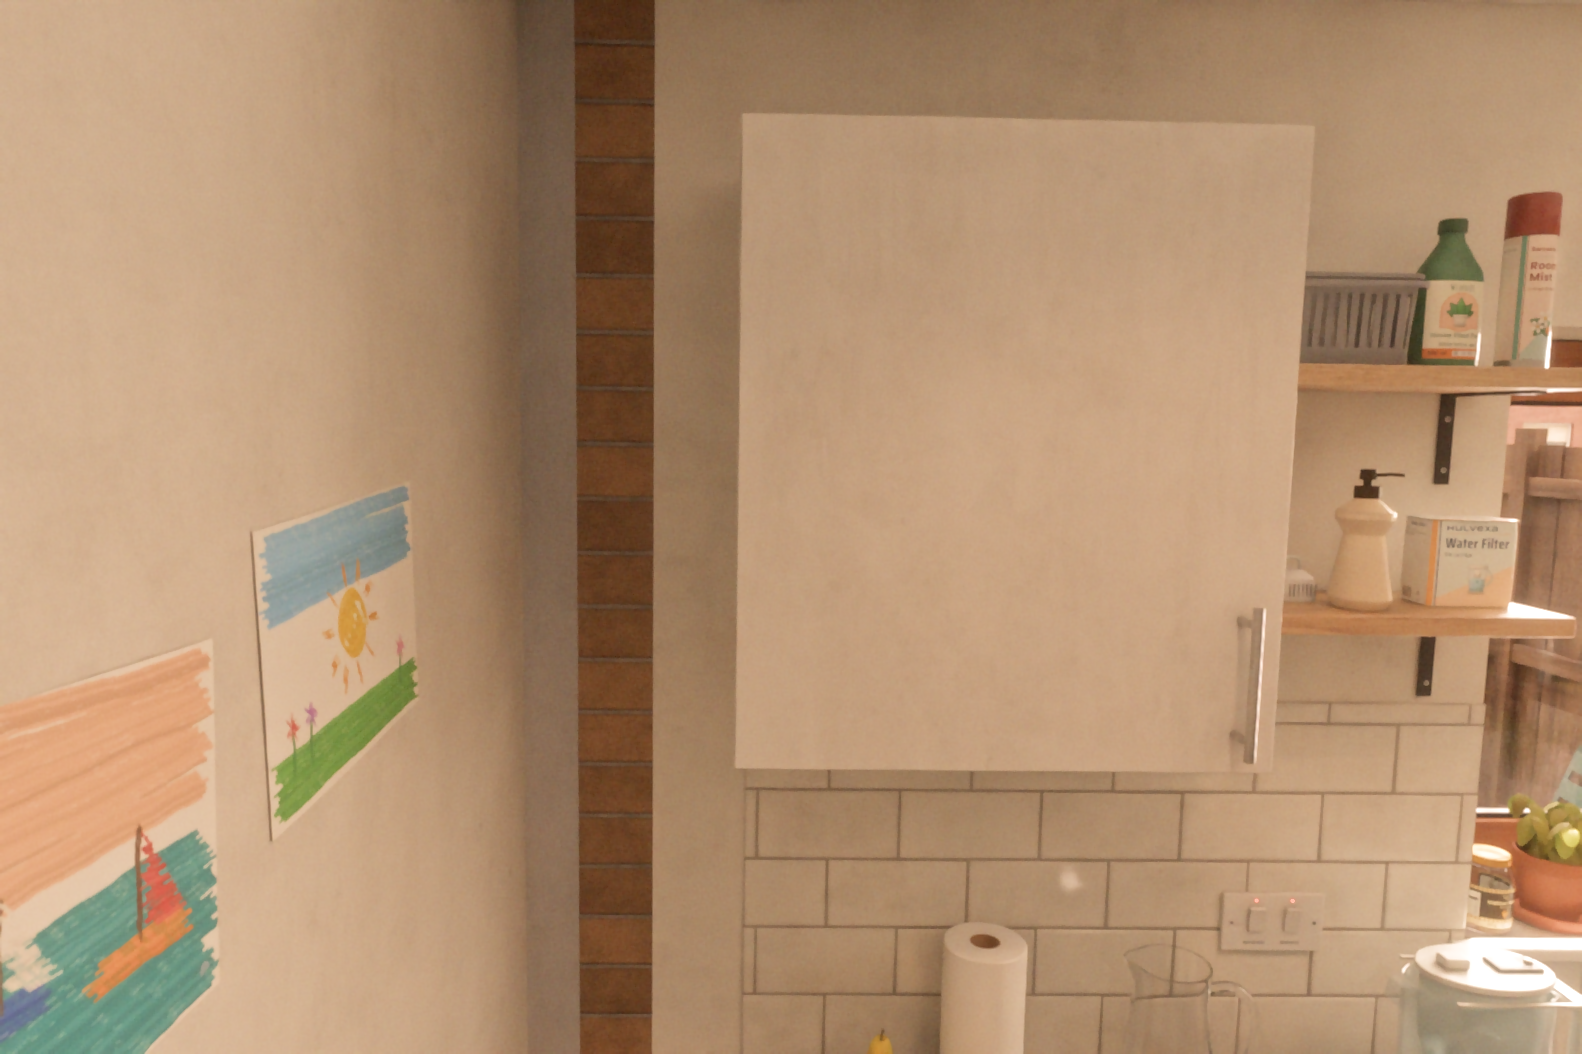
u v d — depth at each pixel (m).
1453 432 1.423
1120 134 1.067
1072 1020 1.495
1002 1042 1.357
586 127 1.357
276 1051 0.701
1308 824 1.471
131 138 0.526
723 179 1.368
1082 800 1.461
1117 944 1.484
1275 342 1.093
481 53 1.176
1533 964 1.289
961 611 1.117
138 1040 0.539
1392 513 1.259
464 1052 1.161
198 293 0.591
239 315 0.638
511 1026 1.387
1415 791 1.468
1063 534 1.110
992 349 1.088
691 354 1.391
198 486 0.594
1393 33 1.365
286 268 0.700
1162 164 1.071
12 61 0.442
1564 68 1.374
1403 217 1.390
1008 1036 1.360
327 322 0.768
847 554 1.108
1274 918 1.474
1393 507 1.432
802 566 1.109
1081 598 1.118
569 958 1.478
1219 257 1.083
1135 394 1.096
